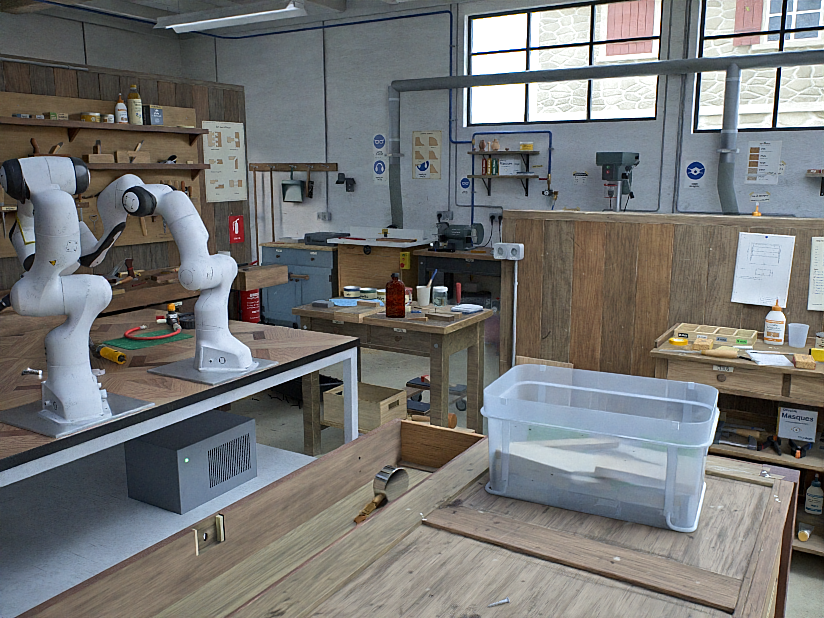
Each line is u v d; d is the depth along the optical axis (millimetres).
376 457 1600
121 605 1056
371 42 6563
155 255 4863
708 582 964
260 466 3183
